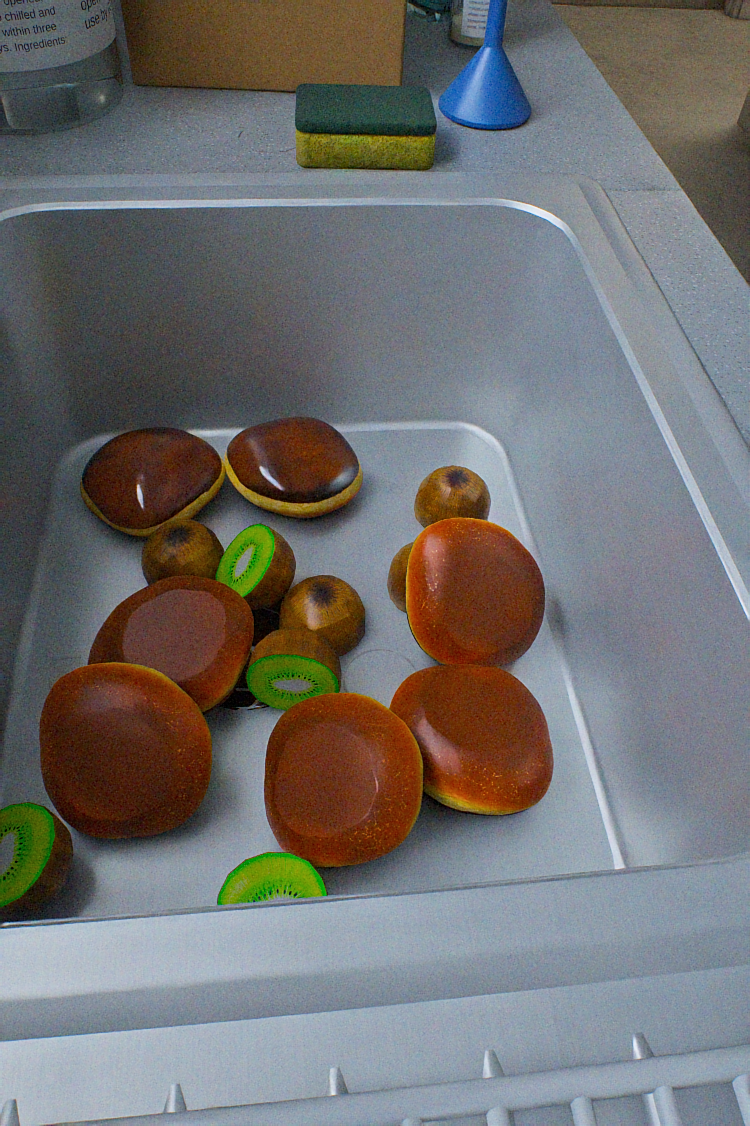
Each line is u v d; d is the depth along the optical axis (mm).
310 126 551
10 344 554
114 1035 240
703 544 379
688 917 263
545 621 562
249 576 530
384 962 251
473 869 453
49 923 255
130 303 579
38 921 256
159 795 431
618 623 468
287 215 547
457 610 501
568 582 541
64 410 620
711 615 373
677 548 402
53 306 570
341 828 416
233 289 580
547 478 578
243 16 611
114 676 443
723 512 378
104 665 451
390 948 254
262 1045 241
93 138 590
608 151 615
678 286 501
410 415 675
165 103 633
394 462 652
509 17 793
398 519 614
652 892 268
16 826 421
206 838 457
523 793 445
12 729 492
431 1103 203
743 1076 211
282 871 410
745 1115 206
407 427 678
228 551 559
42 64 554
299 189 550
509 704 472
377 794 415
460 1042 244
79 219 533
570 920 261
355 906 261
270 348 617
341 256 571
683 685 397
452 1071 239
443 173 570
